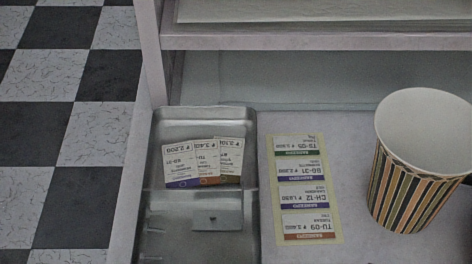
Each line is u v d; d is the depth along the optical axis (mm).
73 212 1292
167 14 489
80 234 1251
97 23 1820
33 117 1509
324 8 477
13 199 1316
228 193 452
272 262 426
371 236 444
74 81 1615
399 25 473
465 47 484
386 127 421
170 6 498
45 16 1841
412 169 364
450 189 387
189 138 513
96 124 1494
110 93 1581
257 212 451
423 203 399
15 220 1274
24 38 1756
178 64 591
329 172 489
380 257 431
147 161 473
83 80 1619
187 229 444
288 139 515
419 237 444
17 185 1345
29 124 1490
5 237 1242
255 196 456
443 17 470
